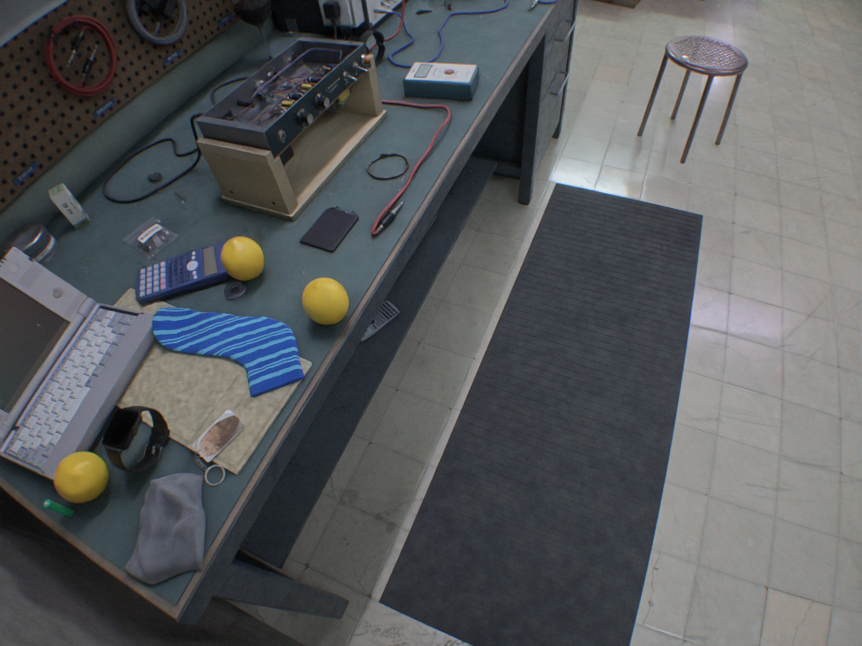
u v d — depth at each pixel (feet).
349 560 4.213
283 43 4.071
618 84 8.339
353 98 3.068
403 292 5.093
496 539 4.200
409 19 4.114
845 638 3.353
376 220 2.526
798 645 3.416
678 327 5.292
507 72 3.415
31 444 1.849
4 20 2.184
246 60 3.946
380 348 4.706
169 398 2.040
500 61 3.509
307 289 2.044
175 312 2.245
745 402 4.718
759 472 4.300
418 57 3.651
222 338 2.171
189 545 1.617
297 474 4.041
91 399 1.954
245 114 2.675
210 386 2.058
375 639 3.826
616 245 6.071
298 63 2.822
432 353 5.392
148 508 1.677
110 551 1.685
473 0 4.270
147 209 2.855
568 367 5.124
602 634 3.683
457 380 5.167
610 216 6.376
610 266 5.881
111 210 2.895
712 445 4.504
